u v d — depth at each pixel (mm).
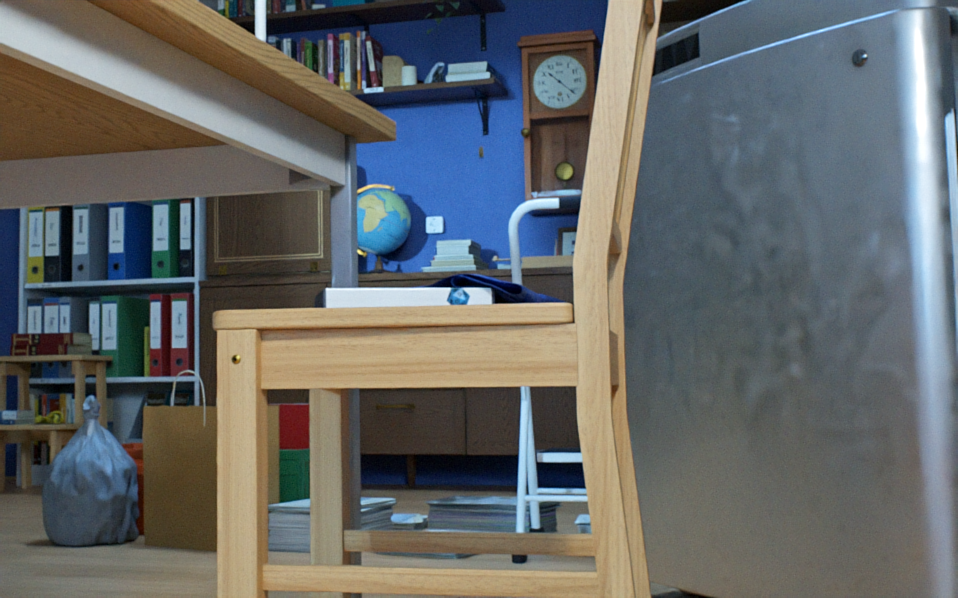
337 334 1407
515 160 5357
